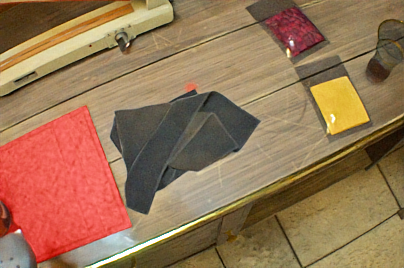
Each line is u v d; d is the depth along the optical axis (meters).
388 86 0.778
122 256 0.664
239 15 0.831
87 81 0.774
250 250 1.500
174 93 0.766
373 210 1.553
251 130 0.740
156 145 0.714
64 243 0.660
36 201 0.685
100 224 0.674
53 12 0.837
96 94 0.765
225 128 0.739
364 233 1.524
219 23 0.823
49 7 0.842
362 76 0.785
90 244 0.665
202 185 0.705
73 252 0.659
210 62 0.790
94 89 0.769
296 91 0.770
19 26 0.825
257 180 0.709
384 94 0.772
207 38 0.810
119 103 0.758
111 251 0.662
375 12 0.846
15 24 0.828
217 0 0.845
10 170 0.705
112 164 0.716
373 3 0.855
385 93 0.772
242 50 0.801
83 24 0.753
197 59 0.793
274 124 0.746
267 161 0.721
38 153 0.717
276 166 0.718
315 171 1.121
